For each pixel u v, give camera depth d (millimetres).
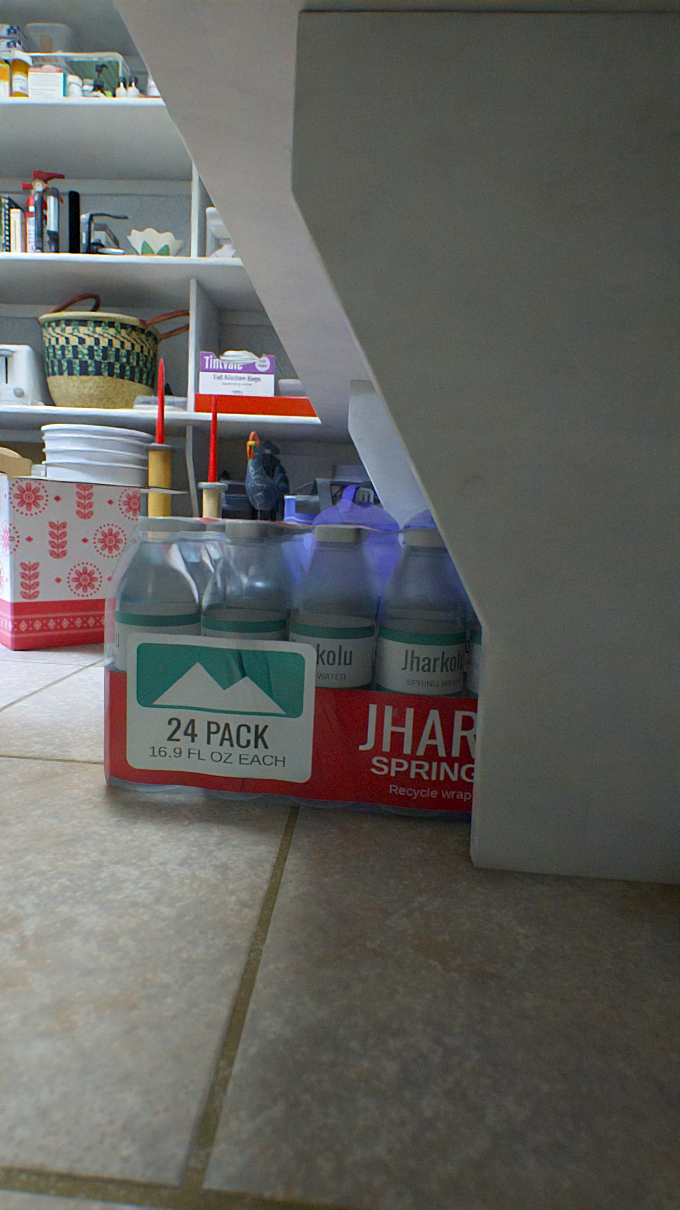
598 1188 204
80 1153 207
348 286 353
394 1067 246
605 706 374
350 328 359
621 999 288
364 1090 235
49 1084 231
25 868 369
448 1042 259
